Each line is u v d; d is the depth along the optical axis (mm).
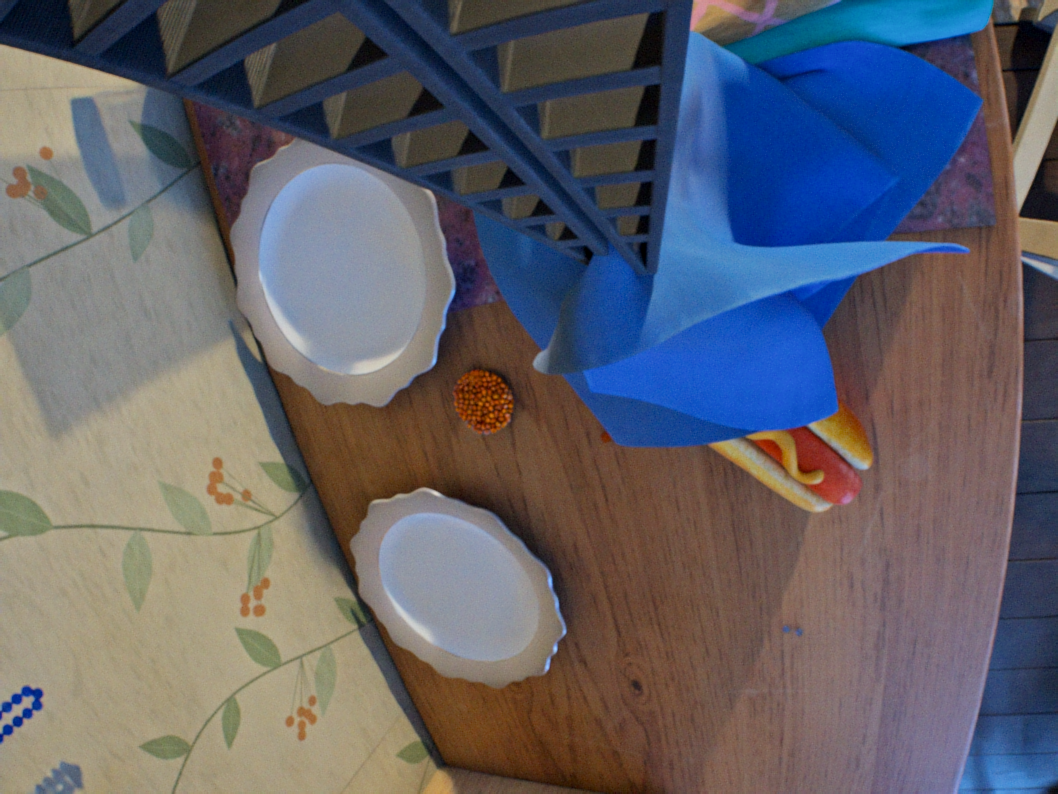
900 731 337
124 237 286
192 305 333
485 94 56
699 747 407
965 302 220
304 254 322
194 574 333
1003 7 586
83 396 270
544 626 382
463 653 433
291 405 393
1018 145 556
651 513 331
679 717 399
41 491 248
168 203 311
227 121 301
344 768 433
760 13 175
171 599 317
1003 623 1059
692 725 399
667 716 403
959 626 290
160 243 308
